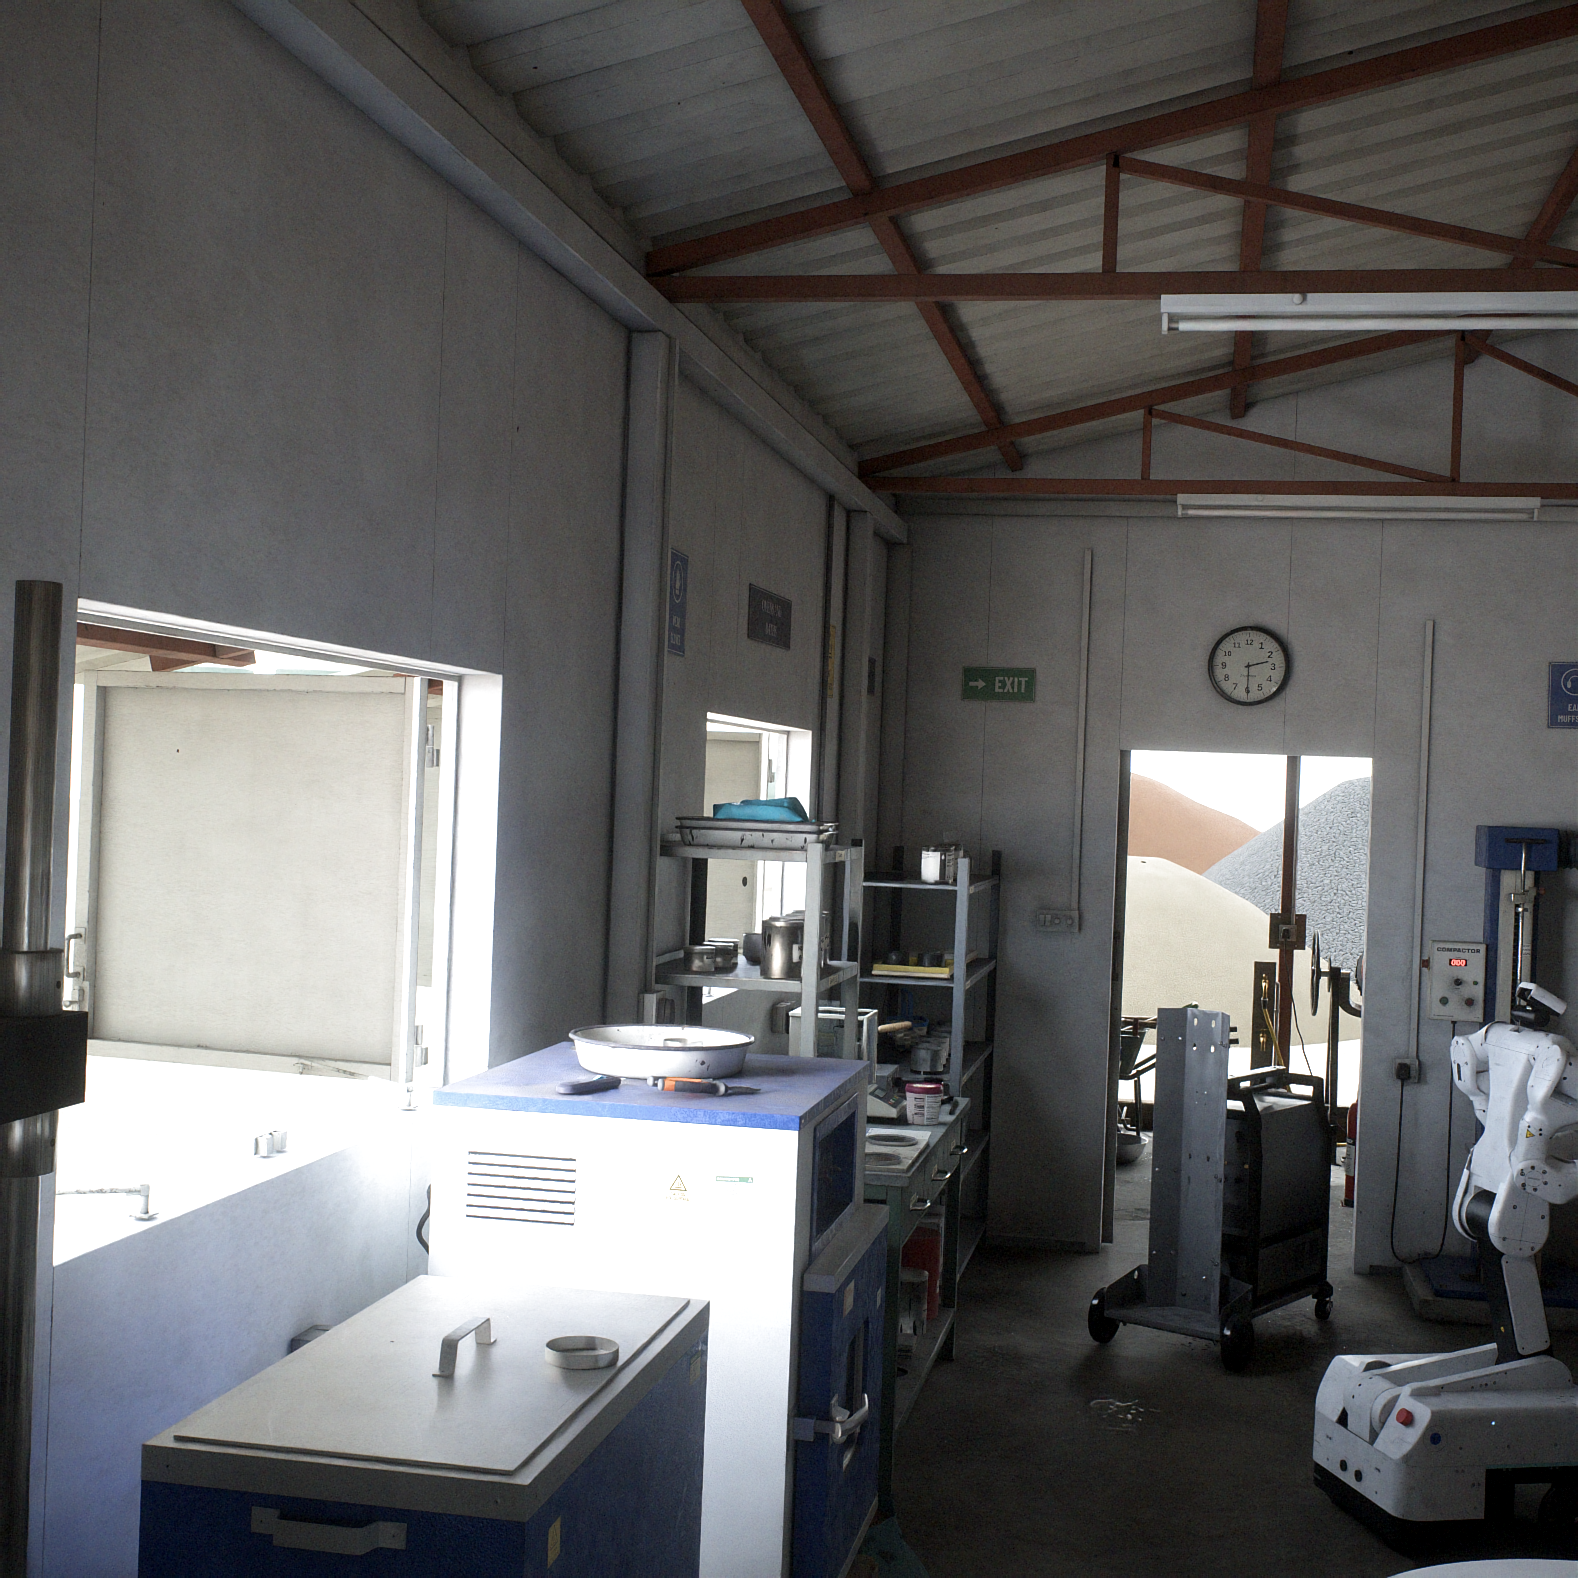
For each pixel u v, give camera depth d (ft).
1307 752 27.454
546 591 13.932
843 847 17.329
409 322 11.401
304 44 9.706
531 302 13.403
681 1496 9.168
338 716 13.364
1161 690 27.824
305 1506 7.133
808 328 19.421
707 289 15.606
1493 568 27.014
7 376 7.638
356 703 13.325
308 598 10.260
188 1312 9.307
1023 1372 22.025
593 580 14.983
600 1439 7.838
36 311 7.808
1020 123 15.023
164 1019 13.746
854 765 25.229
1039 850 28.126
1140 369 24.353
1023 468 28.193
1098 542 27.994
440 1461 7.133
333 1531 7.006
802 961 16.201
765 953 16.140
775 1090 11.488
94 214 8.183
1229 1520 17.724
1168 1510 17.915
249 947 13.551
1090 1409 20.785
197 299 9.032
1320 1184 24.696
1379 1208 27.249
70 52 7.970
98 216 8.213
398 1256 11.766
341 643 10.671
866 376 21.772
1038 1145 28.109
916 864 28.447
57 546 8.012
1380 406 27.297
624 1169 10.826
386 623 11.244
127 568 8.536
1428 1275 25.815
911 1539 16.986
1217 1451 19.596
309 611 10.277
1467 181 18.976
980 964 26.913
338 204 10.430
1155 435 27.855
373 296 10.904
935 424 24.899
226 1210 9.637
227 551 9.397
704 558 18.235
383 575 11.178
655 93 13.116
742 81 13.207
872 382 22.095
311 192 10.117
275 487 9.852
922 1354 20.504
